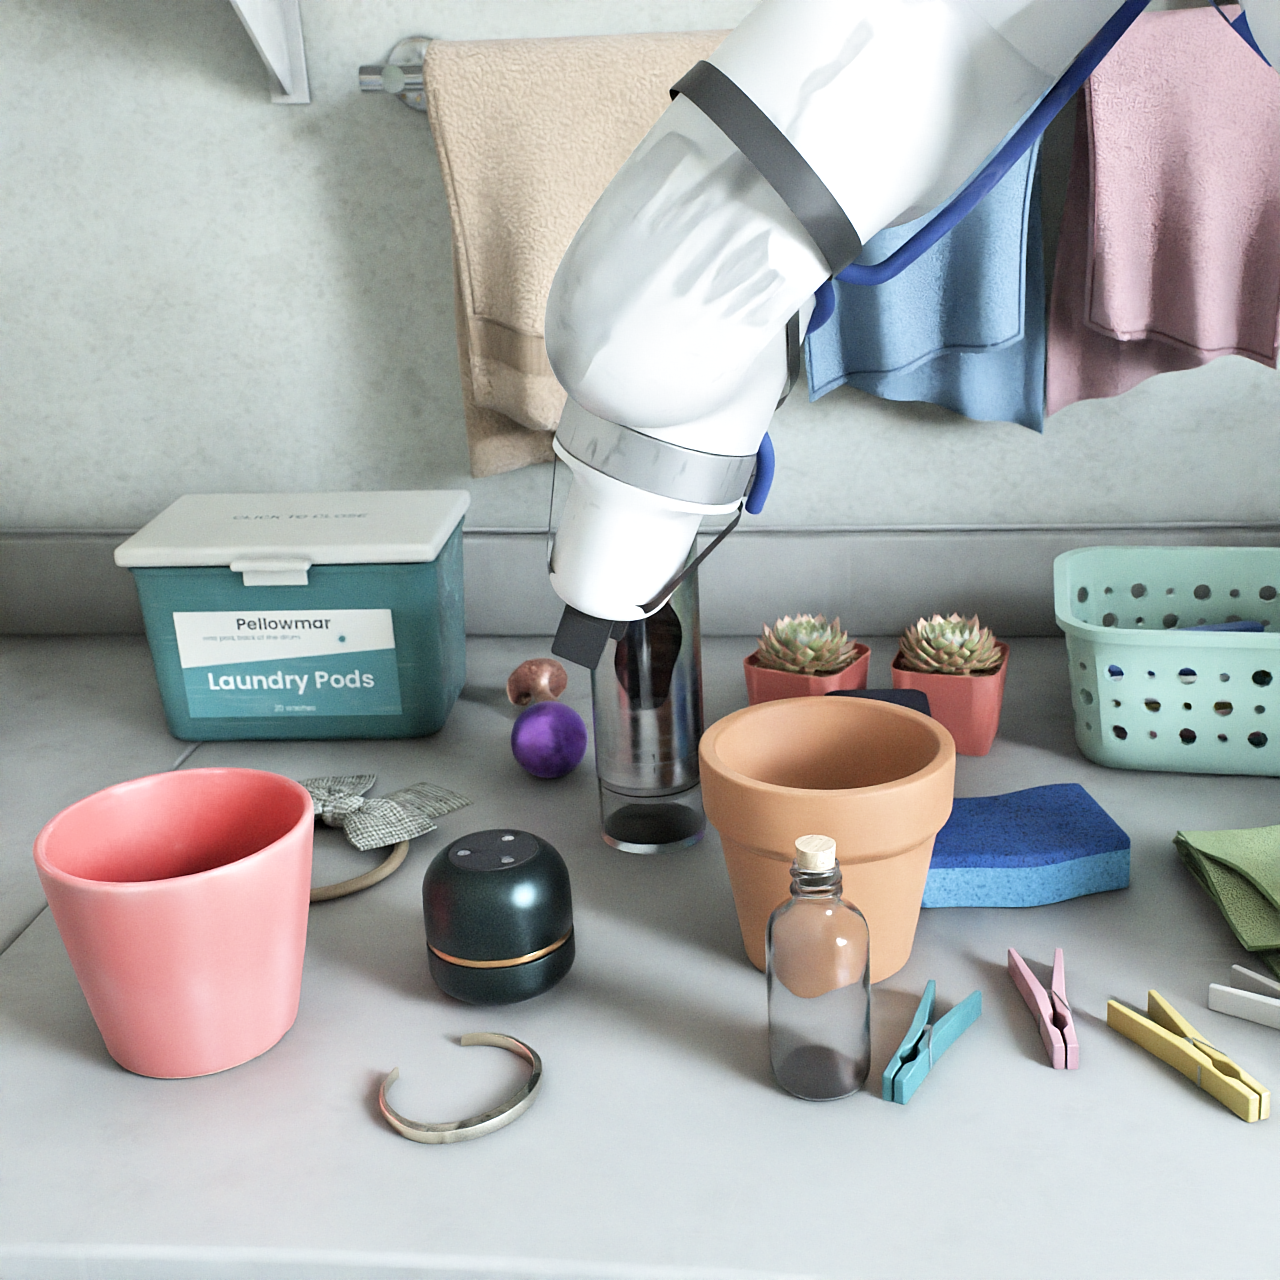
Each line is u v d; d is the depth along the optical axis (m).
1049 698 1.061
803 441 1.149
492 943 0.738
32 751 1.057
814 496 1.161
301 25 1.105
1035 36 0.584
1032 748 0.993
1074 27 0.588
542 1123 0.684
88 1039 0.759
